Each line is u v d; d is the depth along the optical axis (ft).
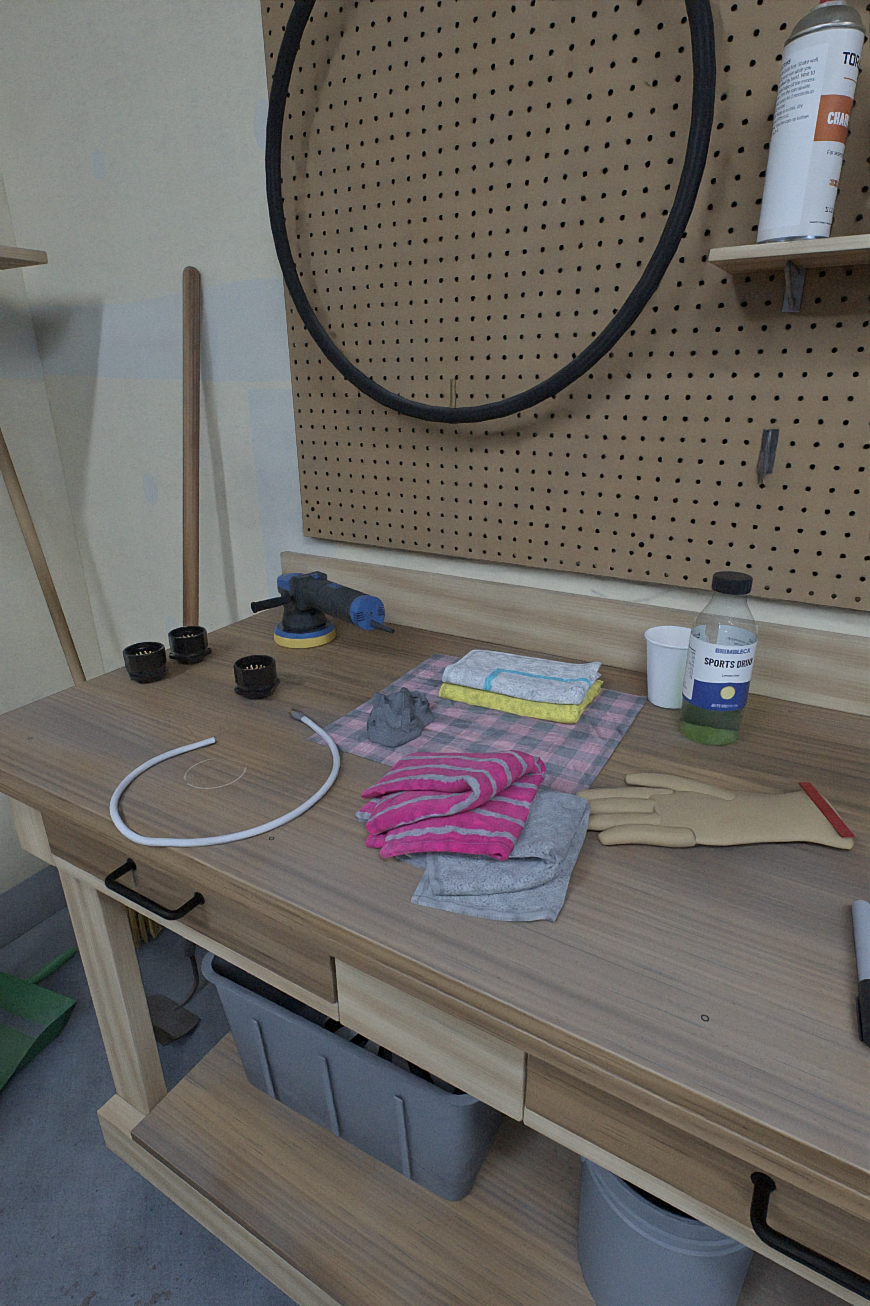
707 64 2.310
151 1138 3.553
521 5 2.710
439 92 2.969
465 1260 3.050
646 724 2.892
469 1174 3.193
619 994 1.644
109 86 3.931
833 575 2.806
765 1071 1.460
